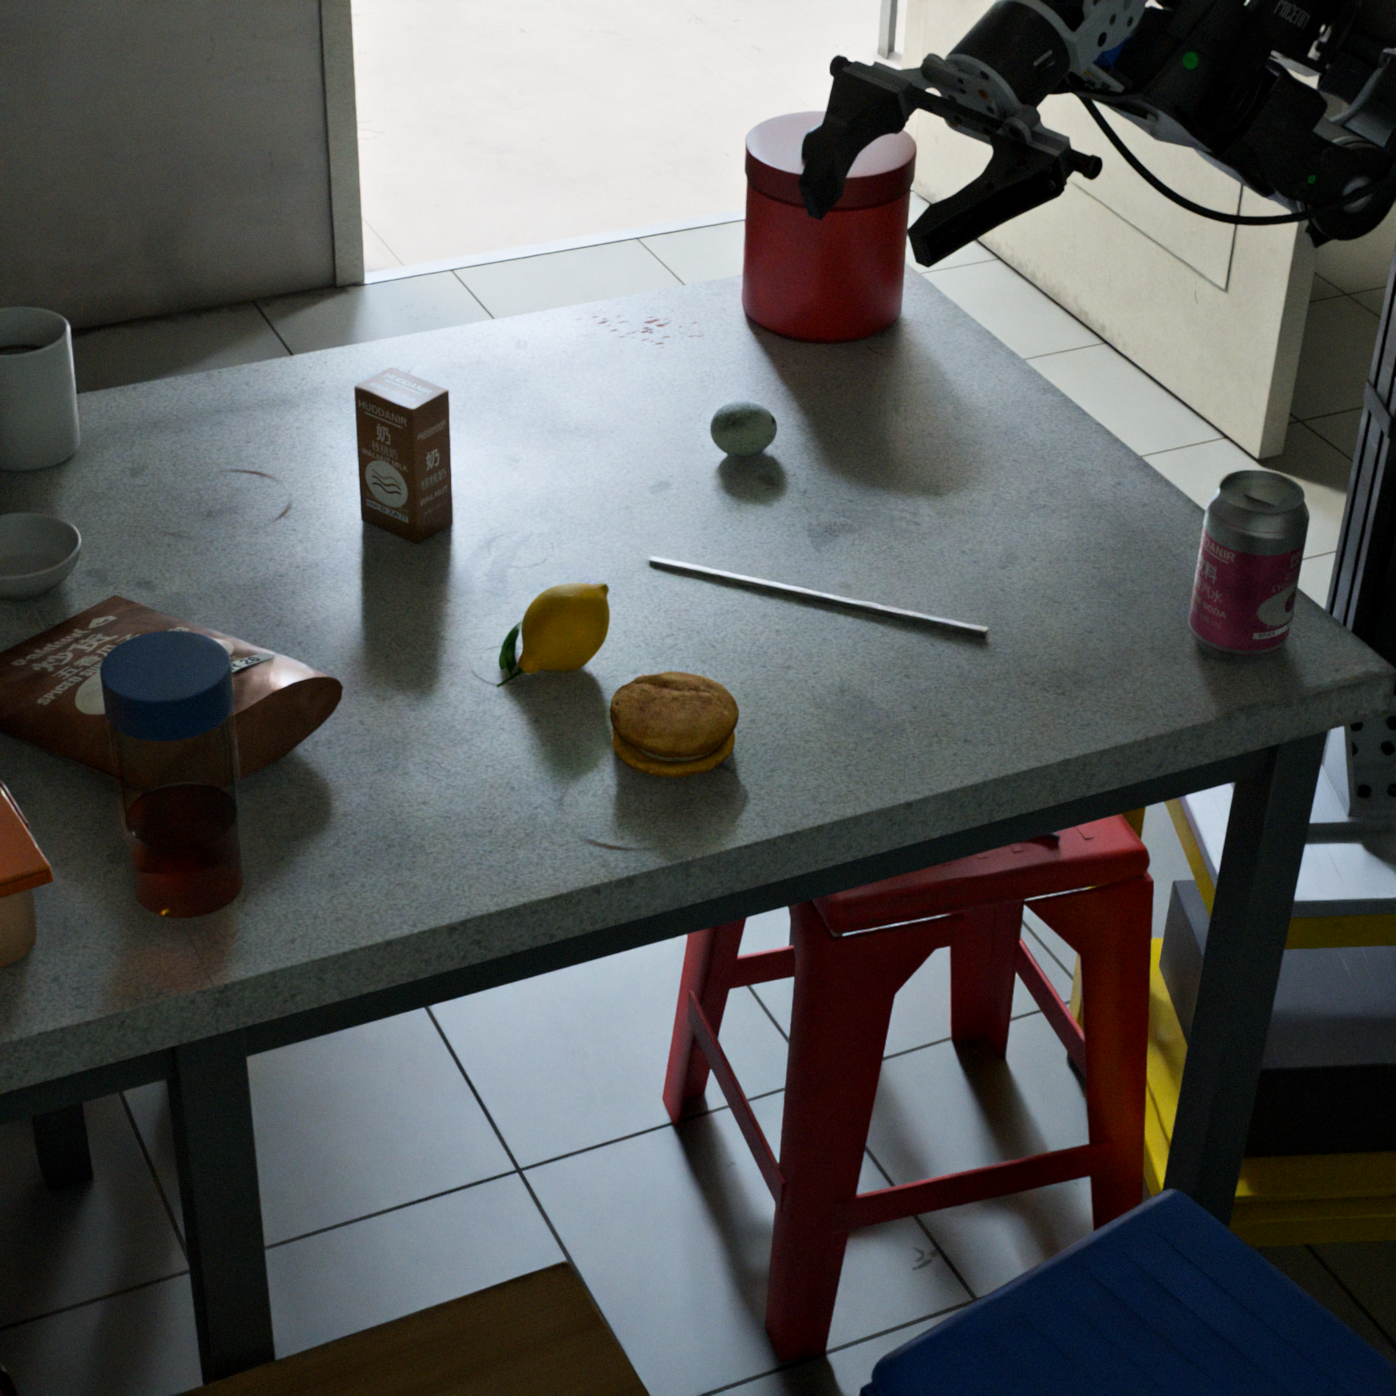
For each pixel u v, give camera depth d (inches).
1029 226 151.80
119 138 140.46
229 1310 63.11
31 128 138.10
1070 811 67.16
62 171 140.08
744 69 180.20
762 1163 85.44
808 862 62.32
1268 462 136.65
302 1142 93.73
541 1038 98.59
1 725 63.16
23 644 67.05
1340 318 150.85
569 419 77.81
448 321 147.45
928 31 157.43
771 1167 84.48
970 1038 99.18
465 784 62.75
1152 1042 90.51
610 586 70.23
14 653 66.57
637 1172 92.95
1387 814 79.66
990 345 82.54
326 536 71.95
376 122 170.76
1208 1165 77.50
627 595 69.88
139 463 74.97
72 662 64.68
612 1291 88.32
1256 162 59.67
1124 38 57.72
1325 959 88.24
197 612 68.63
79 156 140.04
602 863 60.38
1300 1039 84.89
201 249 145.92
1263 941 72.88
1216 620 67.25
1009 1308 64.70
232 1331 63.54
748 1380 85.32
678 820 61.81
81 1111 90.05
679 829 61.52
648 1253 89.78
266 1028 59.37
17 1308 86.99
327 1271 88.71
